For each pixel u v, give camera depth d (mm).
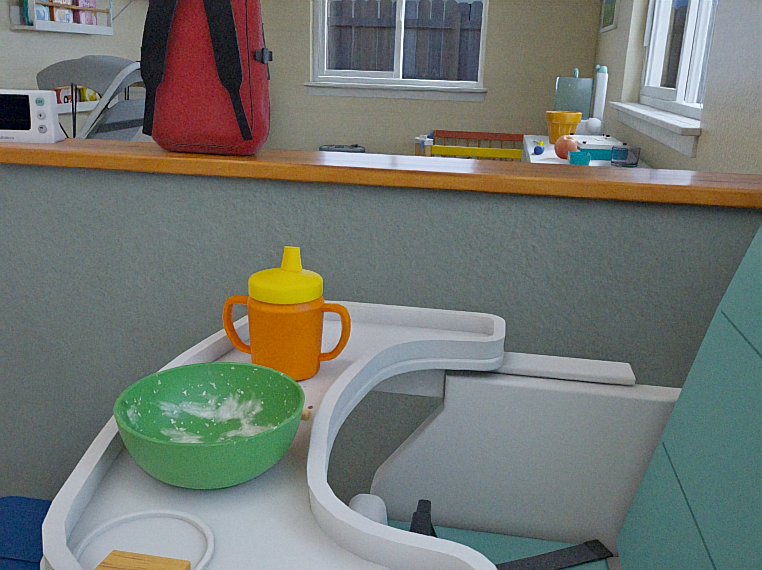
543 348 1058
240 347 691
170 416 562
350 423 1147
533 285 1033
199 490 497
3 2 2926
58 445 1257
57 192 1119
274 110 4767
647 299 1012
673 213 973
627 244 995
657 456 702
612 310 1024
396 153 4711
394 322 818
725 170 1682
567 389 731
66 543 436
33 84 3154
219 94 1031
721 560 519
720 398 601
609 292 1018
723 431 578
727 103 1708
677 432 671
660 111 2612
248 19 1010
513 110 4511
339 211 1051
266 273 670
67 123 3424
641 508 703
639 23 3151
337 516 440
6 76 2979
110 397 1210
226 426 569
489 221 1018
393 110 4636
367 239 1056
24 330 1201
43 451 1266
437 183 993
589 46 4333
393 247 1053
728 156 1669
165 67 1036
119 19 3806
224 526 460
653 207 975
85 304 1167
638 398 720
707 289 994
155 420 551
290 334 648
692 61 2520
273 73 4699
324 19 4623
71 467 1266
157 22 1006
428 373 769
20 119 1146
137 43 4011
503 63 4442
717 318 659
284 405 559
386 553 424
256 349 664
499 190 982
